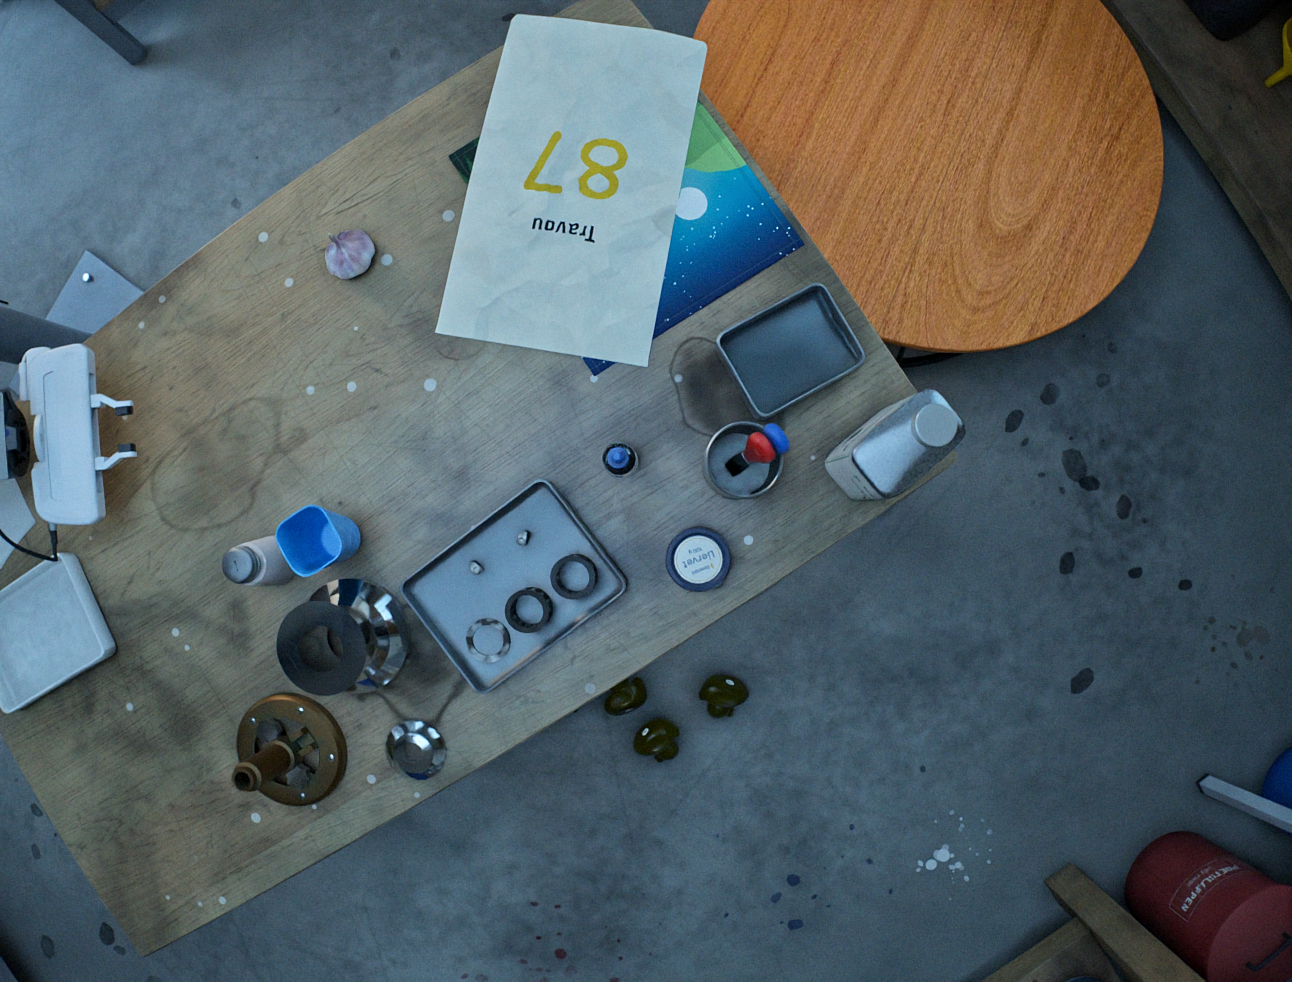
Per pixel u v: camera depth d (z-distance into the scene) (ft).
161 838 3.299
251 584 3.067
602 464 3.348
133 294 6.001
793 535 3.334
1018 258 4.522
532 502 3.334
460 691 3.319
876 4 4.581
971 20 4.576
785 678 5.917
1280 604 5.909
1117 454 5.959
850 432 3.347
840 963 5.834
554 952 5.843
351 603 3.206
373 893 5.871
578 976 5.841
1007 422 5.965
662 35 3.405
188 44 6.121
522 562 3.326
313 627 3.041
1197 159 6.040
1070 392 5.977
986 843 5.861
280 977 5.844
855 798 5.882
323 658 3.127
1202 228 6.019
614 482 3.345
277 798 3.244
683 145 3.381
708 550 3.179
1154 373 5.979
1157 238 6.017
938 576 5.936
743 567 3.331
